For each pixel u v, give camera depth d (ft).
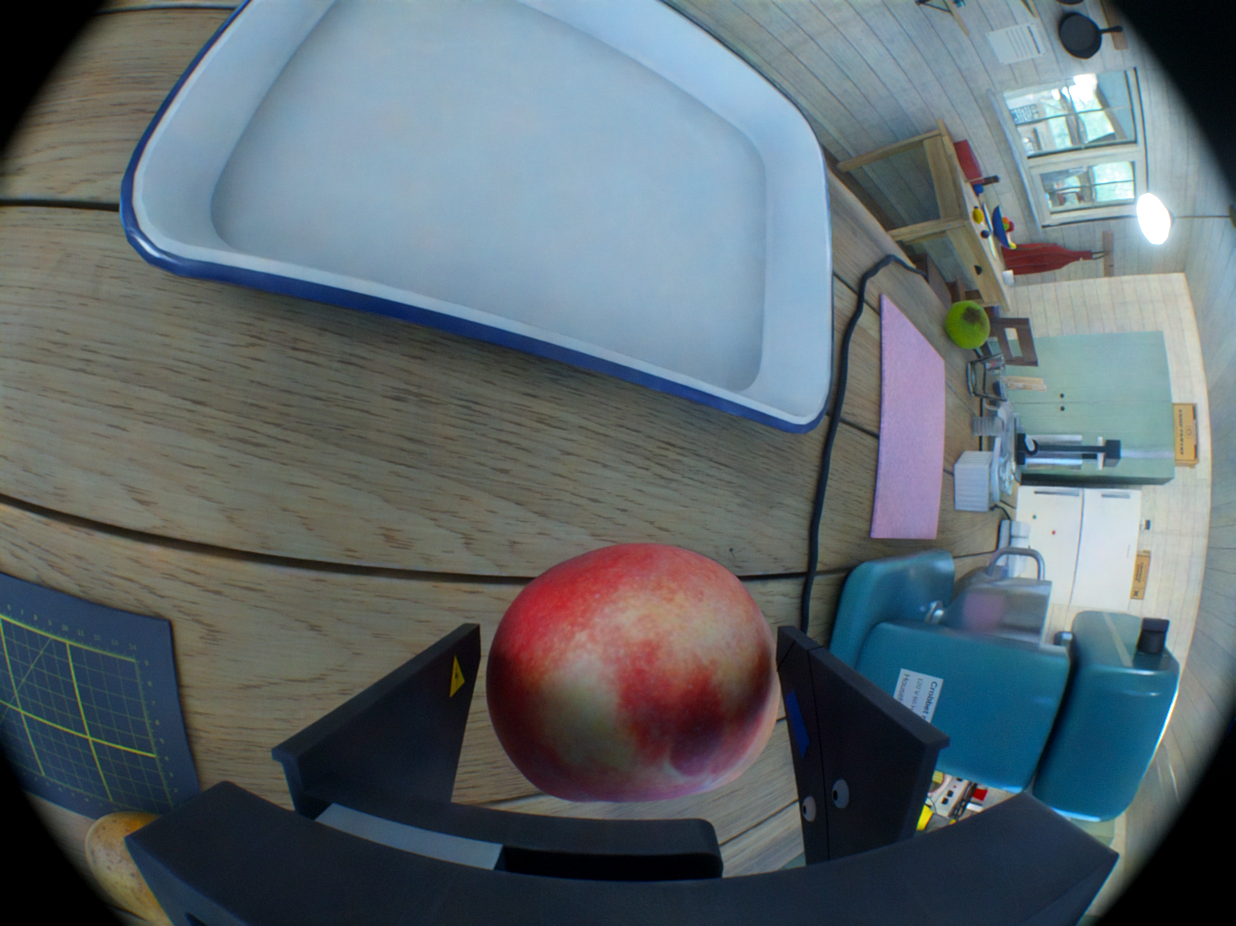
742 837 1.084
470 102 0.611
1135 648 0.575
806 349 0.942
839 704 0.238
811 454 1.130
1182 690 3.163
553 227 0.709
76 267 0.291
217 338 0.446
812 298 0.943
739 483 0.970
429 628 0.616
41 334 0.265
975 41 3.248
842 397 1.185
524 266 0.684
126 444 0.372
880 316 1.437
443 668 0.302
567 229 0.724
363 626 0.562
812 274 0.947
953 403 1.965
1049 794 0.515
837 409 1.176
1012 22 2.502
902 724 0.168
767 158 1.031
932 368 1.700
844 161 6.996
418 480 0.612
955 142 5.139
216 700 0.426
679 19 0.696
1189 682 2.947
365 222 0.544
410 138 0.565
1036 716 0.643
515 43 0.643
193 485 0.433
